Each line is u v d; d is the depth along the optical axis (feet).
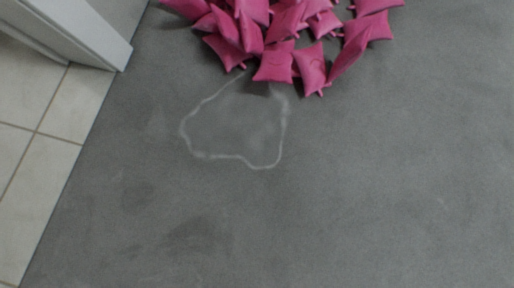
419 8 1.550
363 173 1.315
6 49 1.528
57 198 1.308
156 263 1.227
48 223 1.281
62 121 1.409
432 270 1.200
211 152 1.355
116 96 1.442
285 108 1.408
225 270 1.215
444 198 1.278
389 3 1.419
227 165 1.337
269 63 1.217
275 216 1.271
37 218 1.285
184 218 1.276
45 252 1.248
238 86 1.445
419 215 1.261
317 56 1.295
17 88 1.465
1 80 1.479
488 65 1.451
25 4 0.916
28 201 1.307
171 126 1.394
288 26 1.201
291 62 1.277
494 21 1.520
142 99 1.435
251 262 1.221
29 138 1.388
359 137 1.361
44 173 1.340
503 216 1.253
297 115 1.397
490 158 1.323
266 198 1.293
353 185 1.301
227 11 1.512
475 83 1.425
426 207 1.269
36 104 1.436
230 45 1.385
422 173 1.310
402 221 1.255
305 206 1.280
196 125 1.393
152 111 1.417
